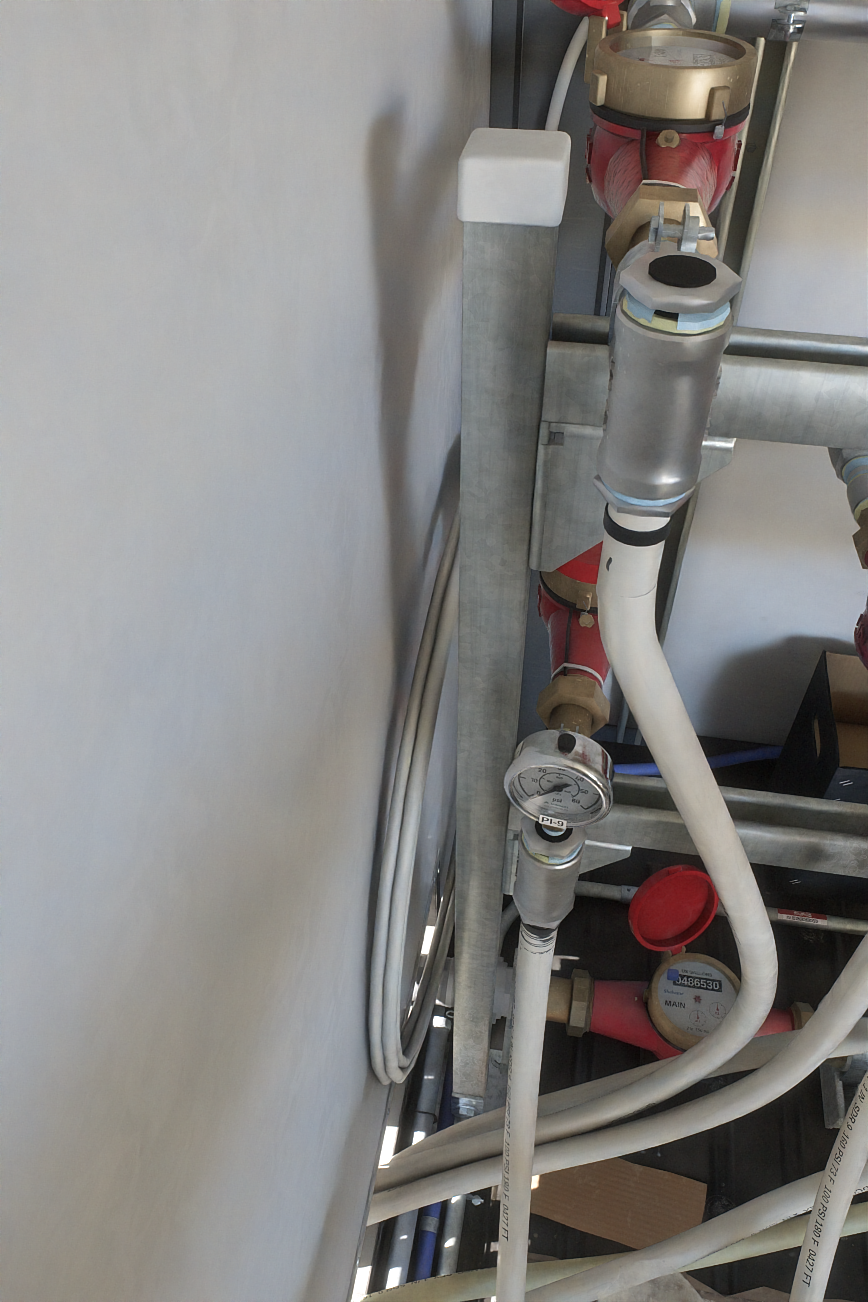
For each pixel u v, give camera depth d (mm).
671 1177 1185
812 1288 823
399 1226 1108
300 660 471
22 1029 241
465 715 651
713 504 1309
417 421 724
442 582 793
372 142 488
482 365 459
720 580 1402
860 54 900
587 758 546
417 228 634
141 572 281
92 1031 283
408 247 612
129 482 267
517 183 393
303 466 436
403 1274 1074
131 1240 331
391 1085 1051
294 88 360
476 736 665
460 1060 1104
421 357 708
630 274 341
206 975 383
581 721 720
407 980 1098
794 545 1332
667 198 458
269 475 389
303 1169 623
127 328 254
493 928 859
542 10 859
